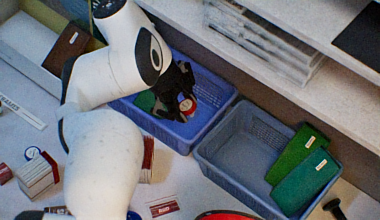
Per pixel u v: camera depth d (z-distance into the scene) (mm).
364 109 1315
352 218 1679
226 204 1680
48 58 1799
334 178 1624
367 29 1210
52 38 1888
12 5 1909
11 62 1819
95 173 973
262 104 1763
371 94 1336
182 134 1785
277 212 1563
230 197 1692
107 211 980
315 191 1638
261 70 1354
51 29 1901
